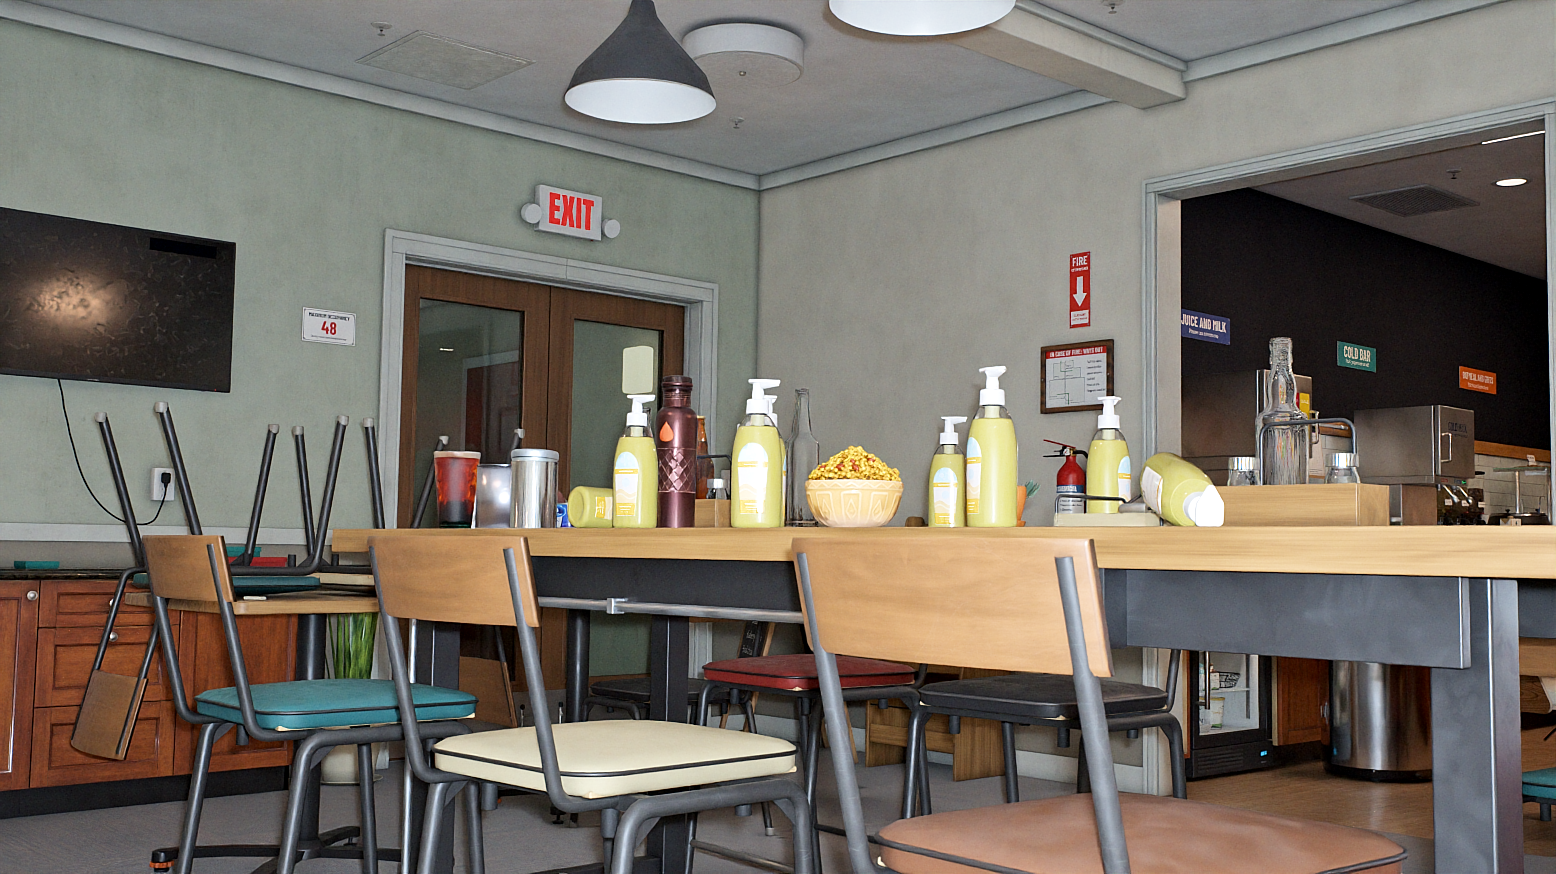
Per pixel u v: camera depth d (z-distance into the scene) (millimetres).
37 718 4877
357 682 2547
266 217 5851
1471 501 7899
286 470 5860
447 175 6388
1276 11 5178
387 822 4894
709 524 2747
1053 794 5666
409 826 2780
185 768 5181
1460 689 1430
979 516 1993
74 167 5389
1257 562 1494
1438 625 1409
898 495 2127
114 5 5296
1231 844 1268
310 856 4069
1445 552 1358
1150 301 5794
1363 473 8055
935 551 1181
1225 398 6708
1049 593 1118
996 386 2025
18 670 4846
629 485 2415
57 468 5307
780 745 1955
